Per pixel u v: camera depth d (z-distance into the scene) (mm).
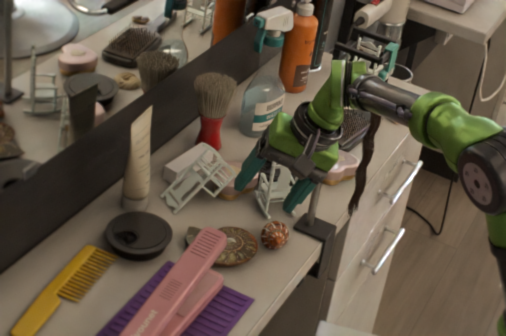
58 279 1268
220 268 1352
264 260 1384
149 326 1144
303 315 1733
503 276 999
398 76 2032
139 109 1469
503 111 3149
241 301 1298
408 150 1855
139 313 1156
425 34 2270
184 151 1584
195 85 1544
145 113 1365
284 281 1352
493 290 2758
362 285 1917
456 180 3203
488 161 928
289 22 1595
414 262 2805
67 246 1336
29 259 1301
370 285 2002
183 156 1526
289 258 1397
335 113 1218
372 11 2053
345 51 1271
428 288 2716
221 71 1708
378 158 1669
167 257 1353
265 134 1286
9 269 1278
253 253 1370
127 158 1377
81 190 1391
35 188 1274
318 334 1429
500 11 2326
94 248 1332
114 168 1462
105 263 1320
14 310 1216
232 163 1523
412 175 1789
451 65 3032
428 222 2977
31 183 1260
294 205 1328
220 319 1262
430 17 2239
